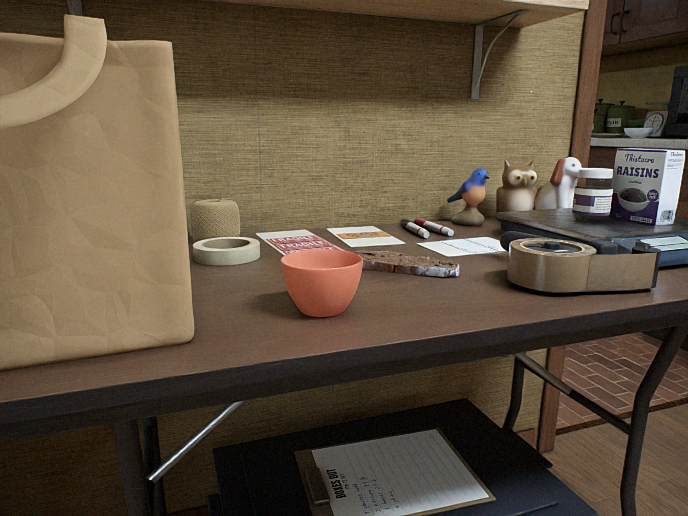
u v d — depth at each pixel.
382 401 1.291
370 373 0.561
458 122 1.179
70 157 0.427
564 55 1.235
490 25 1.149
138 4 0.905
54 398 0.405
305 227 1.111
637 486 1.382
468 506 0.861
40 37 0.392
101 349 0.468
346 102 1.077
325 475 0.931
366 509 0.847
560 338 0.648
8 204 0.416
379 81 1.091
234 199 1.044
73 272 0.447
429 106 1.144
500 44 1.169
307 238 0.976
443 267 0.732
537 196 1.217
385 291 0.665
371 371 0.561
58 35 0.875
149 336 0.483
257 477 0.931
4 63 0.393
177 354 0.477
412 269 0.742
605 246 0.688
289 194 1.081
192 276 0.730
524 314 0.584
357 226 1.115
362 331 0.533
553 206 1.189
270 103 1.023
